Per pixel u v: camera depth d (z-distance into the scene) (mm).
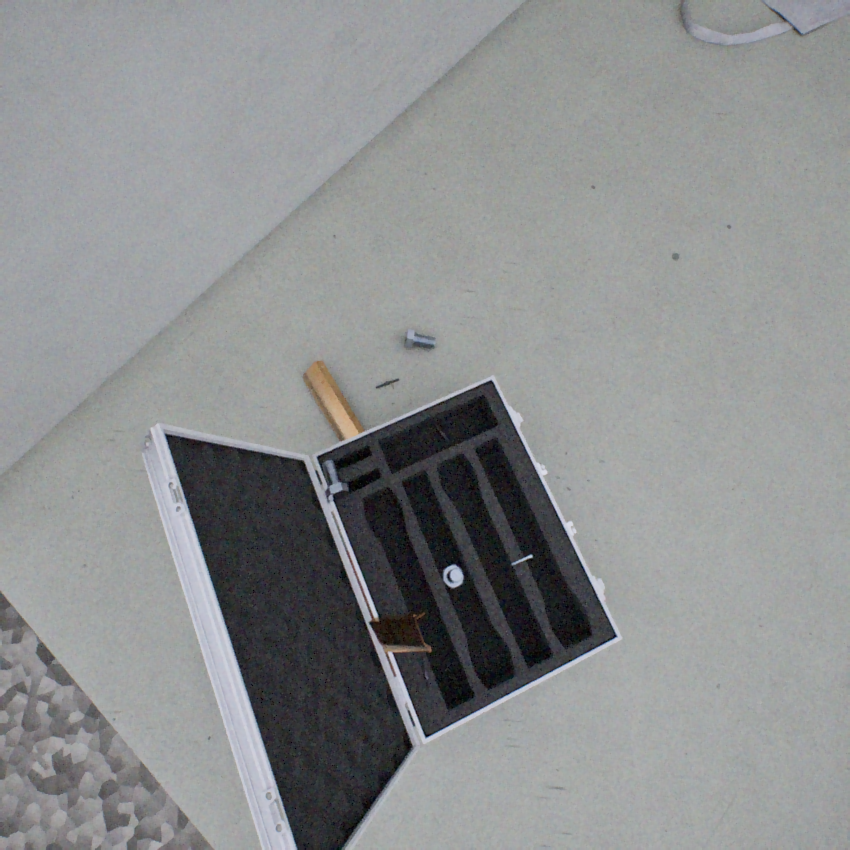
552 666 726
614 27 1137
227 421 894
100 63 578
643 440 903
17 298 683
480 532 818
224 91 720
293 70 788
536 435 901
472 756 774
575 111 1078
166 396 903
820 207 1033
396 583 751
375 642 724
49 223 651
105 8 548
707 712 797
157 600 819
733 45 1132
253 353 927
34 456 871
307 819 465
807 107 1095
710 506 877
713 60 1120
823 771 780
